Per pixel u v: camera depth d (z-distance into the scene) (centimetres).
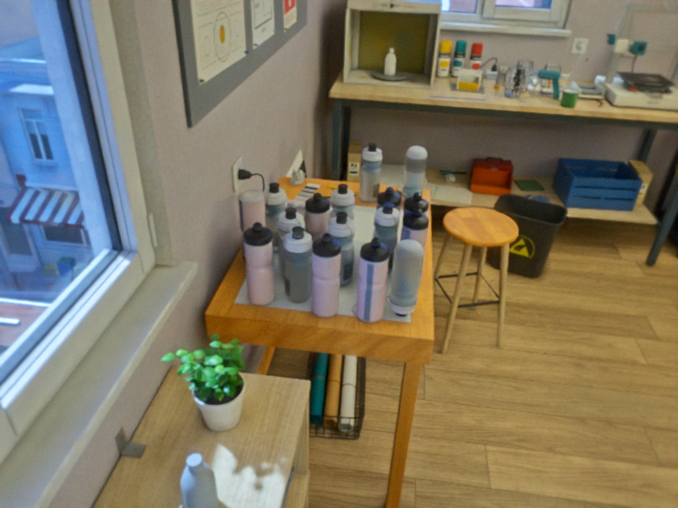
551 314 275.5
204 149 137.9
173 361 131.2
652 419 218.8
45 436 84.6
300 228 135.4
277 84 209.5
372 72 319.6
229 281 152.6
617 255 327.6
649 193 359.0
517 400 224.8
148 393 118.6
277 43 198.1
